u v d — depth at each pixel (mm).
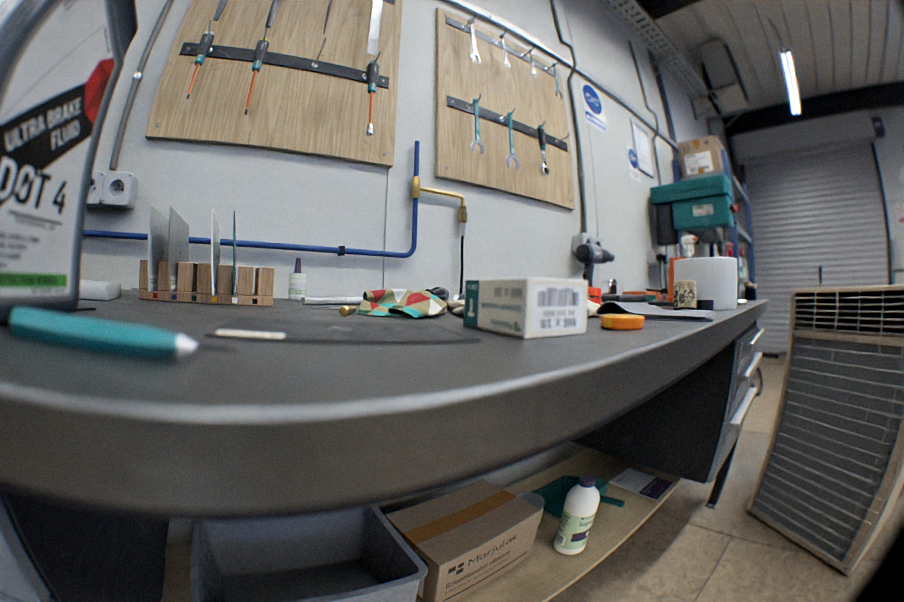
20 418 54
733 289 487
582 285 293
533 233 1193
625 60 1780
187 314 315
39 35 97
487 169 1085
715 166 1616
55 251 162
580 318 291
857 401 322
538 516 636
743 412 628
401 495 178
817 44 1258
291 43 804
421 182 991
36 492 78
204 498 84
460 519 631
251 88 683
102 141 593
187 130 686
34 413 58
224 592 431
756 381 2076
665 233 1563
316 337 240
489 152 1094
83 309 232
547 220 1233
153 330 137
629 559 696
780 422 651
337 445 106
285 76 799
